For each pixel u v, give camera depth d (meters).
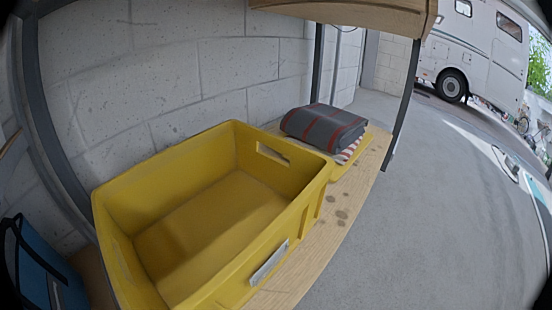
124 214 0.295
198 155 0.427
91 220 0.302
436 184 0.804
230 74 0.623
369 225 0.637
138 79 0.382
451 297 0.296
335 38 1.110
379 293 0.405
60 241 0.240
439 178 0.845
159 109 0.468
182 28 0.415
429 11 0.198
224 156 0.502
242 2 0.515
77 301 0.134
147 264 0.280
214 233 0.373
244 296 0.252
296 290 0.281
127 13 0.272
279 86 0.861
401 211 0.679
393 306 0.355
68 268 0.183
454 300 0.279
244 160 0.522
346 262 0.517
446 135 1.370
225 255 0.331
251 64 0.677
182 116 0.540
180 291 0.250
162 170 0.356
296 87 0.973
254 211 0.433
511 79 1.263
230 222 0.402
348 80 1.577
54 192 0.211
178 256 0.313
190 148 0.401
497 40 1.209
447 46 2.237
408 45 1.897
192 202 0.442
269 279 0.300
